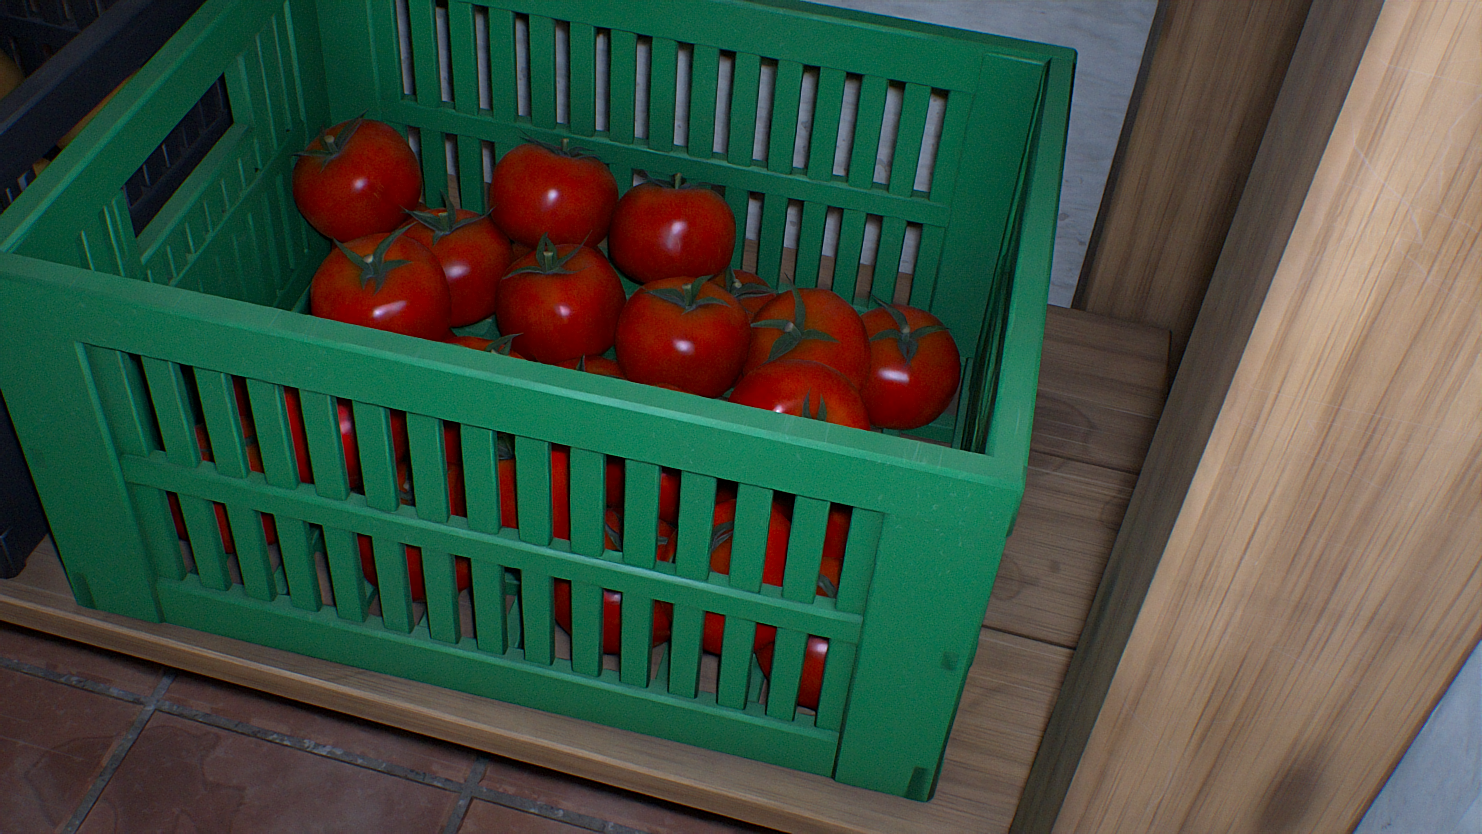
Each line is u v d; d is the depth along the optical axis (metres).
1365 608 0.380
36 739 0.888
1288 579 0.380
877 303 0.847
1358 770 0.421
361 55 0.809
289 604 0.679
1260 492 0.364
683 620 0.623
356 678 0.690
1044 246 0.619
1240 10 0.769
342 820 0.864
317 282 0.722
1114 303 0.907
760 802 0.660
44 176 0.608
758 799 0.660
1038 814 0.529
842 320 0.753
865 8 0.935
